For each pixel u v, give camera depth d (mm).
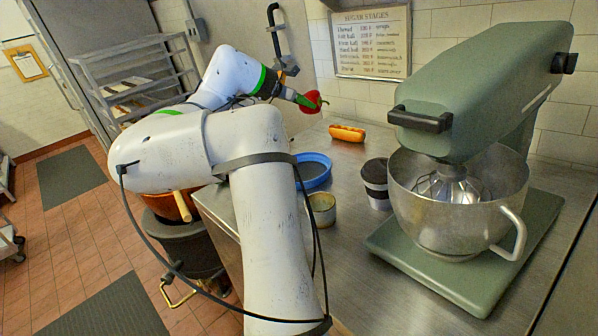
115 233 2471
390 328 522
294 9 1214
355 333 526
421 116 389
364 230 725
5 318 1930
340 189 879
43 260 2360
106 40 2159
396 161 609
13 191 3605
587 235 596
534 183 744
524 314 498
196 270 1627
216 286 1809
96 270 2140
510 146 583
